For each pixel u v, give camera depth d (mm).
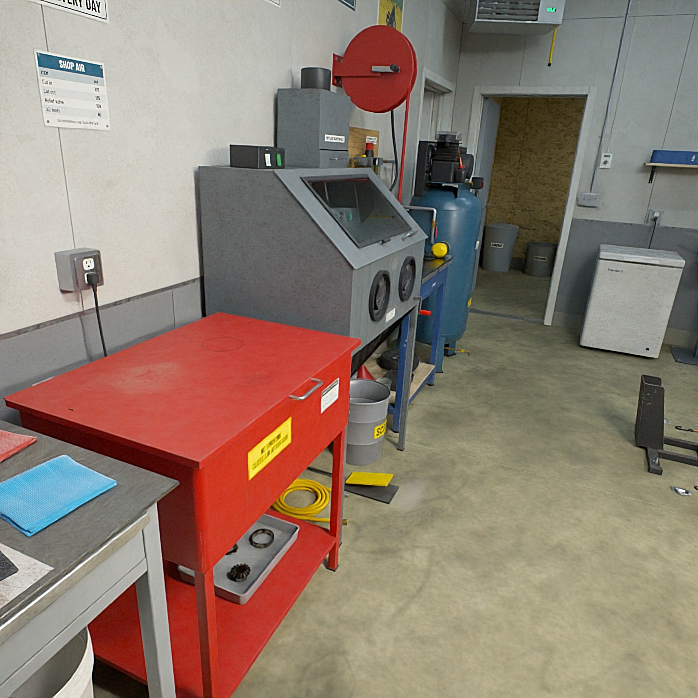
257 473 1266
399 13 3281
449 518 2326
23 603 719
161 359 1468
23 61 1247
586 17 4276
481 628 1791
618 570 2078
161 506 1123
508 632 1781
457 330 3822
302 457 1495
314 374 1422
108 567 901
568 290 4978
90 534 844
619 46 4248
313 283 1786
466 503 2433
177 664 1441
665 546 2223
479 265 7816
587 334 4442
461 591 1939
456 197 3486
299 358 1524
